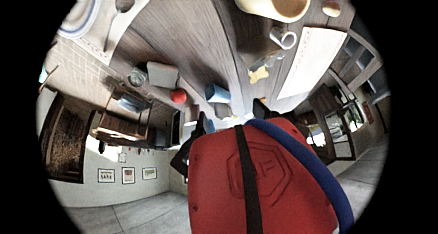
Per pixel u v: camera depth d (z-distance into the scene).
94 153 0.856
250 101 0.456
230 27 0.133
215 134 0.071
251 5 0.057
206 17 0.110
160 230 0.597
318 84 1.225
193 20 0.112
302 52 0.155
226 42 0.169
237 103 0.465
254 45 0.147
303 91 0.367
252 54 0.148
